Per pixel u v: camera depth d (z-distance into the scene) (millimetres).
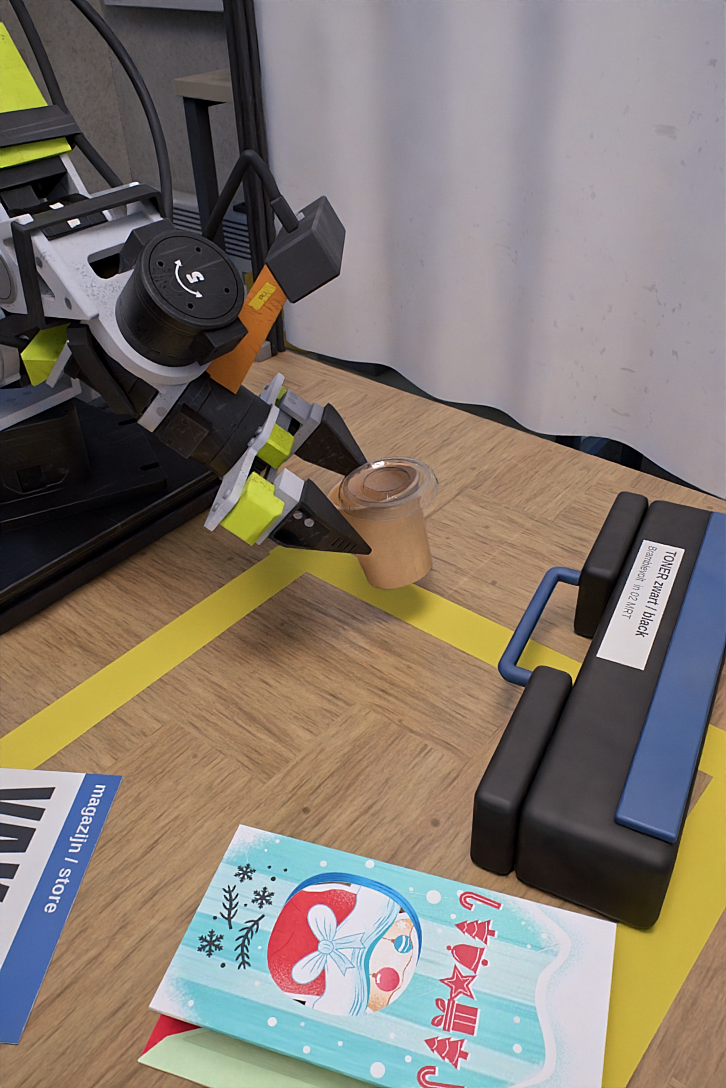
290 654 588
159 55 1912
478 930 393
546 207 700
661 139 645
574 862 415
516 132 703
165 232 449
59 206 501
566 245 707
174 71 1906
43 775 512
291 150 853
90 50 1972
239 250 1922
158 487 667
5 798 500
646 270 700
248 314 495
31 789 504
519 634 523
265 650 592
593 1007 365
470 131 720
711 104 604
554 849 416
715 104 601
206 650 594
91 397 2319
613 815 411
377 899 408
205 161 1547
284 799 495
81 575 648
